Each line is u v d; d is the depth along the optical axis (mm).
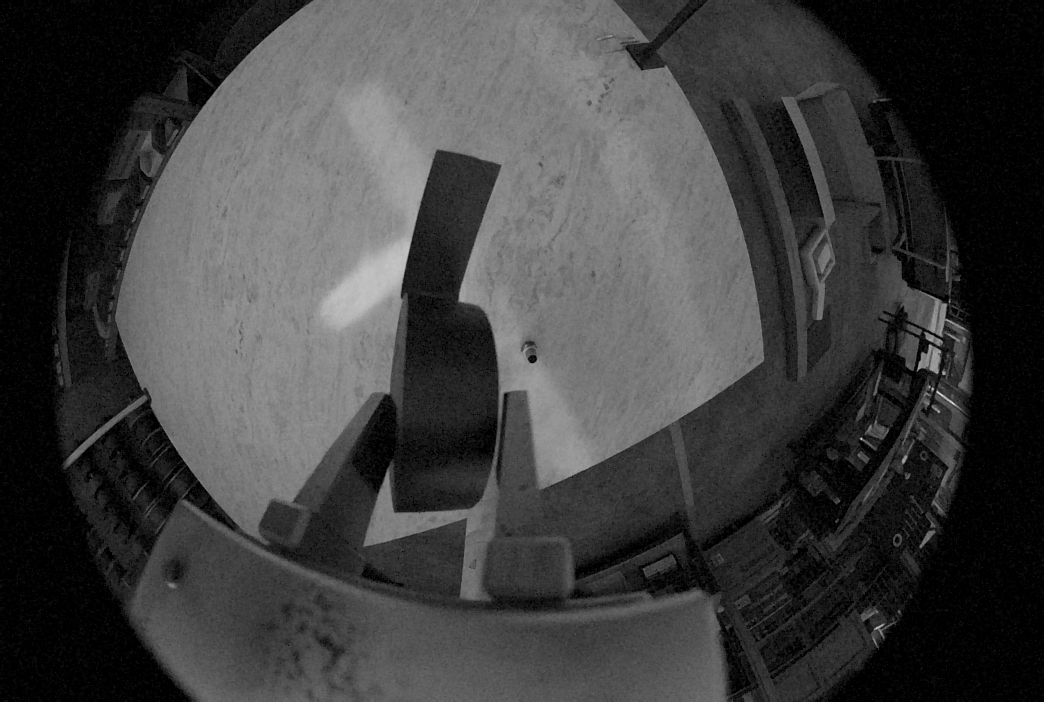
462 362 89
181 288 390
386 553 1836
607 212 418
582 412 551
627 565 1720
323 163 355
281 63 237
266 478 603
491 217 417
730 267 453
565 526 1747
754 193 1007
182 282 385
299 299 441
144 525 572
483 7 250
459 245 130
